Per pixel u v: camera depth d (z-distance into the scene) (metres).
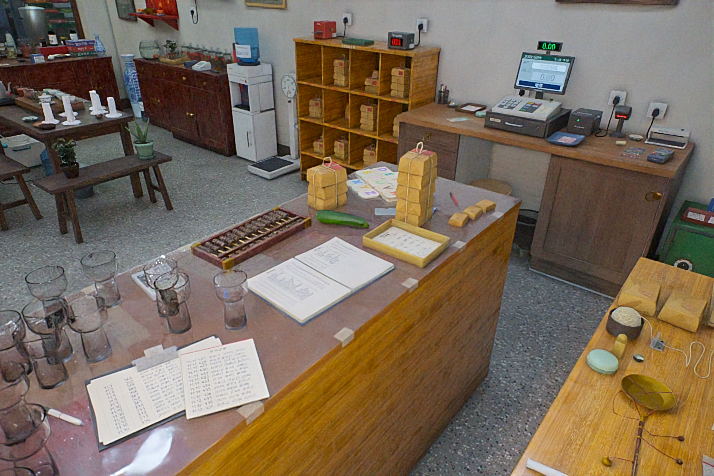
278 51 4.814
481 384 2.427
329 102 4.269
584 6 3.046
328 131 4.376
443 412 2.095
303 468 1.289
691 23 2.762
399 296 1.417
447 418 2.167
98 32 6.479
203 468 0.973
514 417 2.254
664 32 2.848
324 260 1.559
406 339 1.555
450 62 3.721
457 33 3.607
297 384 1.139
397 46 3.626
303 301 1.361
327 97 4.229
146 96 6.137
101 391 1.078
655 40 2.887
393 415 1.665
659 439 1.119
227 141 5.224
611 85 3.105
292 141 5.014
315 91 4.509
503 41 3.421
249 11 4.867
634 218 2.777
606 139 3.002
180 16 5.582
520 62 3.245
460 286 1.789
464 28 3.561
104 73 6.280
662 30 2.851
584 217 2.949
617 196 2.791
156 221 3.942
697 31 2.758
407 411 1.757
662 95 2.959
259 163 4.911
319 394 1.236
